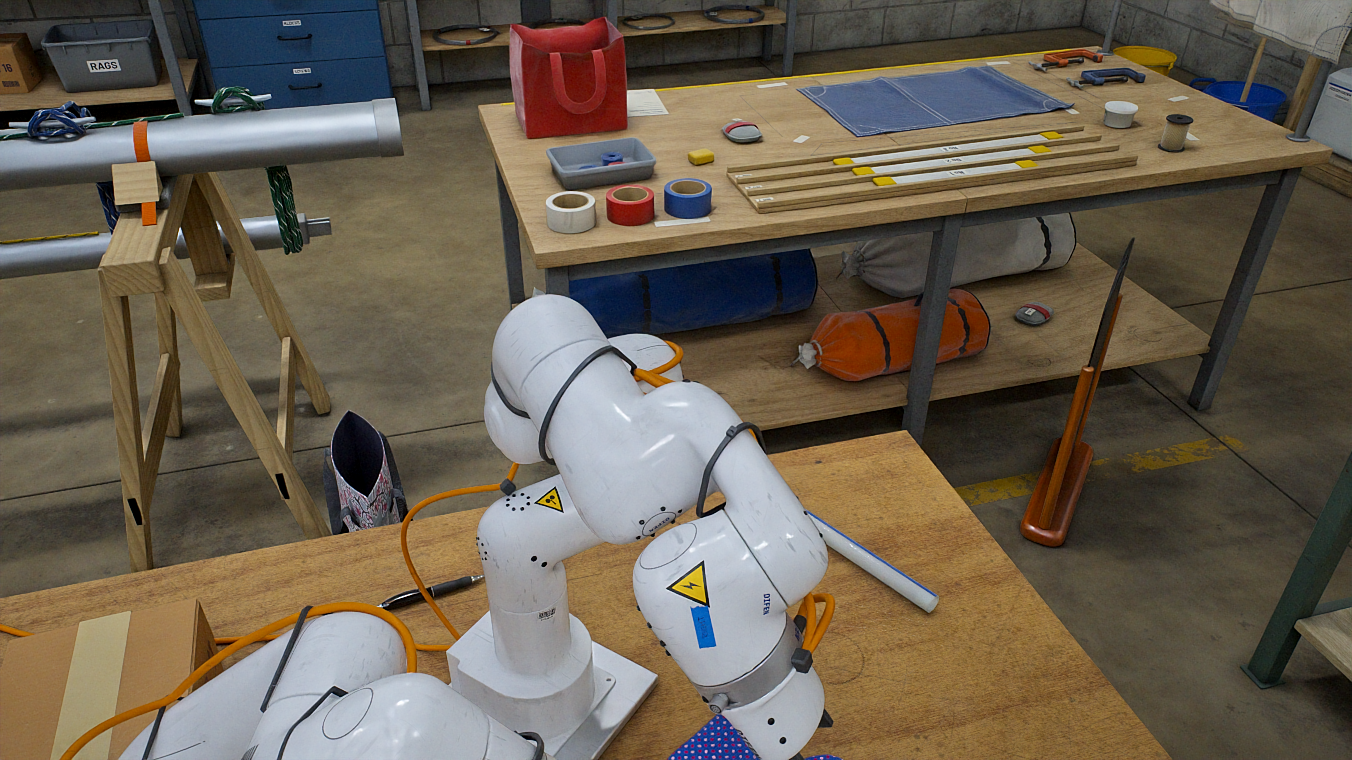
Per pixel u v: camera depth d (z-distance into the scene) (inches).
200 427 112.99
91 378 121.06
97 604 49.09
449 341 128.05
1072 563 95.36
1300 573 78.14
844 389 105.42
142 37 175.63
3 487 104.61
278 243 107.30
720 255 87.03
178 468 107.03
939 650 46.62
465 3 205.73
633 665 45.07
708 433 25.51
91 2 188.14
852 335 103.53
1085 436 111.66
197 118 83.91
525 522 36.97
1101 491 103.97
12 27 187.00
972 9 237.93
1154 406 116.39
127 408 81.97
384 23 203.54
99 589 49.90
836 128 103.01
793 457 58.38
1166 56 197.48
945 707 44.02
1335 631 78.55
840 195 87.23
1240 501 102.80
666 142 99.83
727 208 86.94
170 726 28.61
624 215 83.53
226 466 107.28
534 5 209.69
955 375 107.61
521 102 99.24
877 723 43.32
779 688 24.73
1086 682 45.19
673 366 32.74
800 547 24.18
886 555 51.73
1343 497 73.42
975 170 91.77
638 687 44.08
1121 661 85.81
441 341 128.04
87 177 81.46
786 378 107.12
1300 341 128.03
